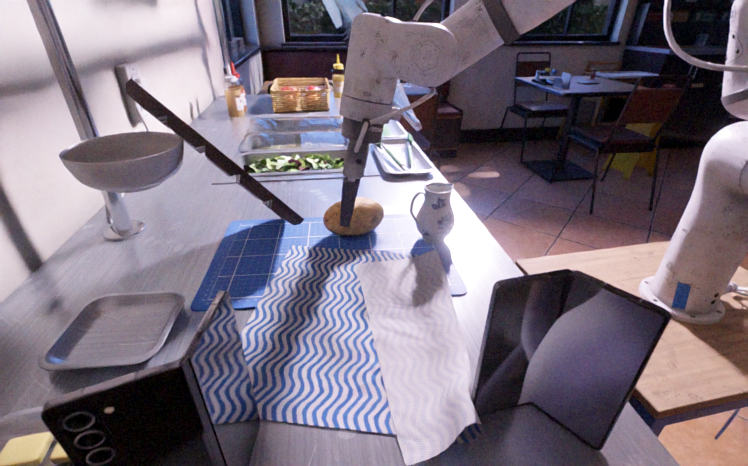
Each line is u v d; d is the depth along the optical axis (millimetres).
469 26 544
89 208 696
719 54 3437
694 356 578
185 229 657
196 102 1375
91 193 705
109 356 413
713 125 3804
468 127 3971
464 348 410
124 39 875
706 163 577
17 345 428
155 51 1045
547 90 2784
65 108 650
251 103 1561
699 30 3807
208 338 238
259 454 324
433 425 340
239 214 707
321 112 1430
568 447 331
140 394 208
